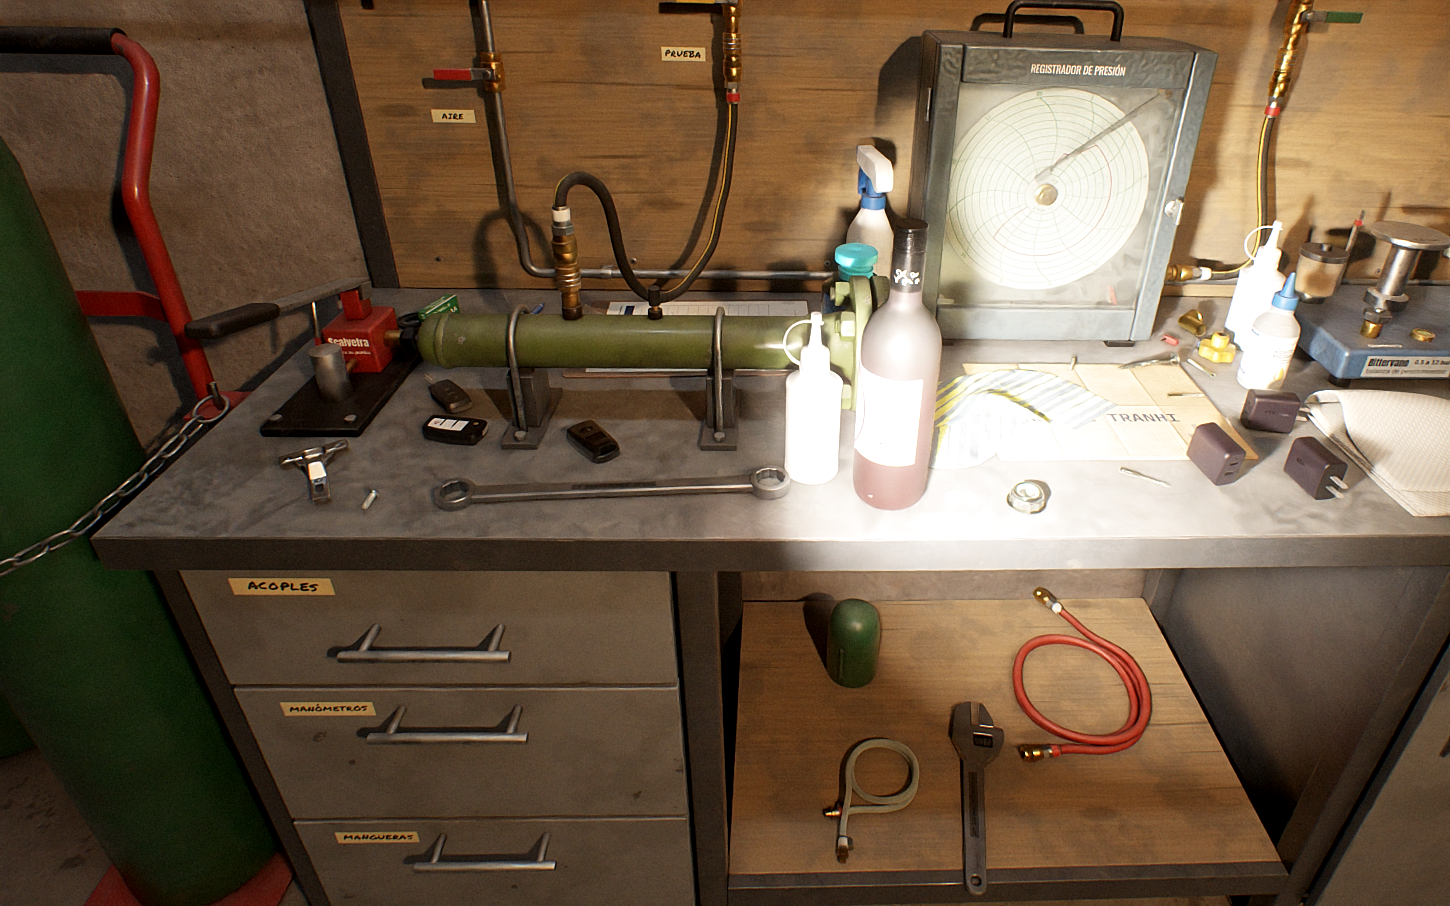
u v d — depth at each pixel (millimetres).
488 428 918
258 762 942
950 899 1127
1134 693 1381
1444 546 803
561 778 945
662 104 1137
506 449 884
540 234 1219
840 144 1172
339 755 914
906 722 1336
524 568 773
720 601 1479
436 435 886
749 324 878
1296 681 1180
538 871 956
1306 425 971
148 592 1023
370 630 814
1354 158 1207
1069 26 1107
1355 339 1045
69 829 1325
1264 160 1152
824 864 1128
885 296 849
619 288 1264
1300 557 803
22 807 1354
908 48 1113
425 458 864
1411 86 1160
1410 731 971
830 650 1385
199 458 852
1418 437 914
